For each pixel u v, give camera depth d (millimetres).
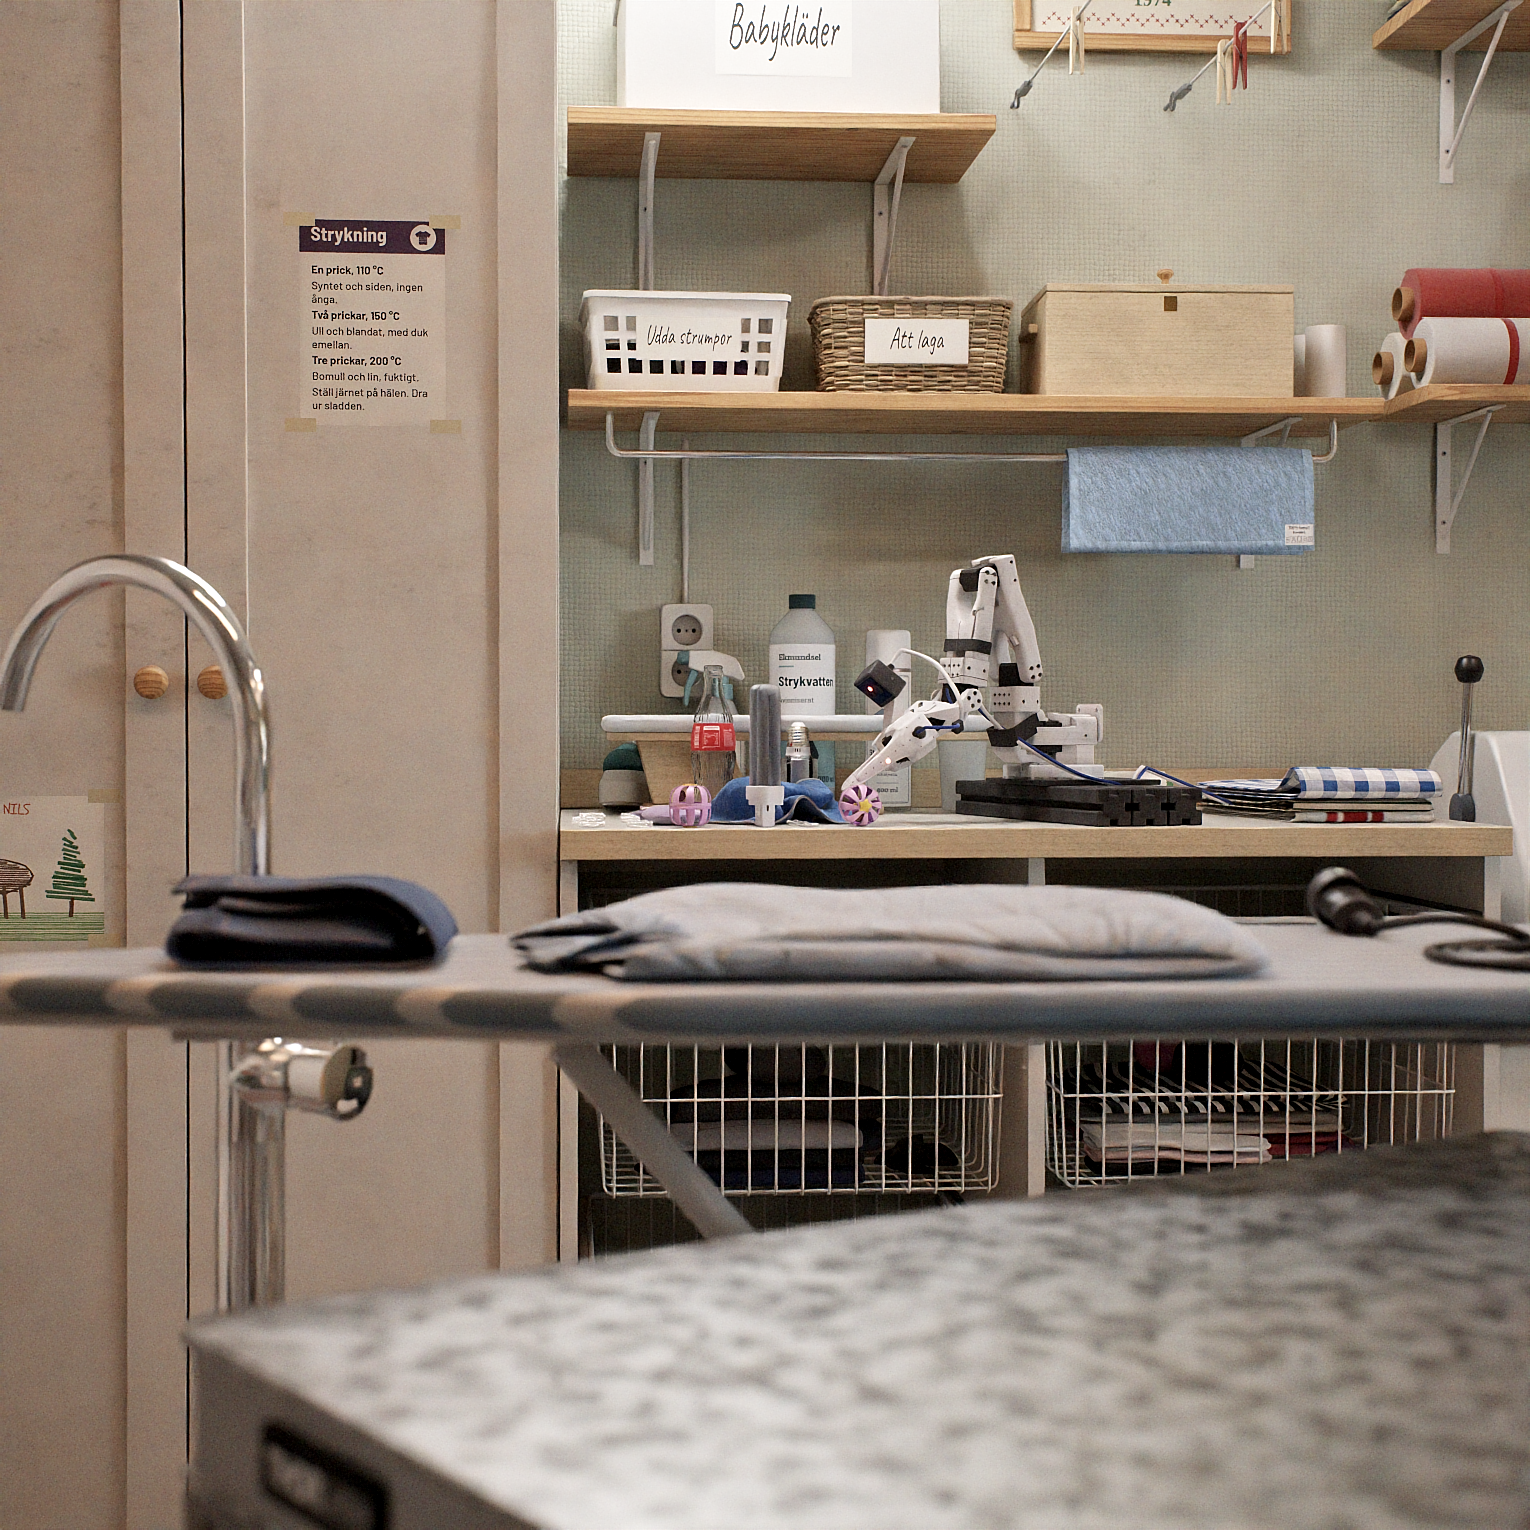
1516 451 3213
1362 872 3003
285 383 2514
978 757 3162
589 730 3120
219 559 2504
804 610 3140
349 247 2516
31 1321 2510
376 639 2526
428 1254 2542
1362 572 3200
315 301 2515
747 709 3136
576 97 3104
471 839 2538
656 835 2501
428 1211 2542
